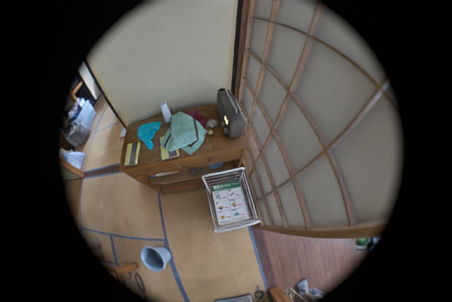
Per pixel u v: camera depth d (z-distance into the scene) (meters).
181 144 0.713
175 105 0.879
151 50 0.459
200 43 0.530
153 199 1.281
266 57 0.448
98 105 2.151
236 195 1.020
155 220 1.162
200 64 0.656
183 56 0.573
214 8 0.350
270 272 0.930
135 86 0.610
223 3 0.329
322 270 0.838
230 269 0.958
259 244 1.123
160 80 0.658
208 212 1.281
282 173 0.572
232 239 1.147
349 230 0.170
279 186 0.567
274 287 0.796
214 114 0.890
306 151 0.385
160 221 1.166
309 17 0.162
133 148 0.707
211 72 0.729
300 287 0.732
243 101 0.923
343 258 0.861
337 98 0.215
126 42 0.337
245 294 0.758
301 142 0.404
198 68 0.677
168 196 1.323
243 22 0.442
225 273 0.927
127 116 0.778
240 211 0.958
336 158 0.258
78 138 1.369
